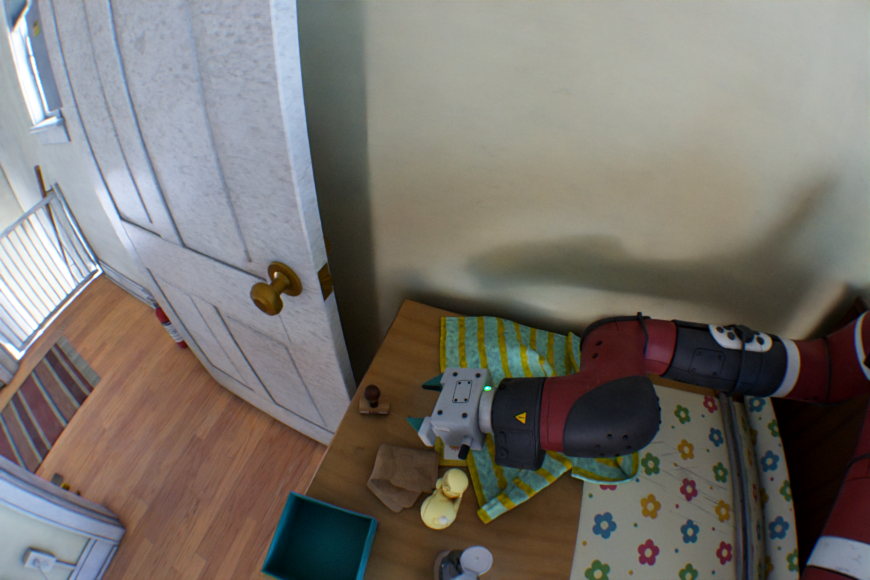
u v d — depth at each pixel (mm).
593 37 304
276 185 335
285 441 1108
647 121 343
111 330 1357
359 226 630
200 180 386
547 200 472
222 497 905
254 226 398
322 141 528
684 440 435
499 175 473
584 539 339
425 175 514
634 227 445
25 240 2637
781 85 224
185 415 1112
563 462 414
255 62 243
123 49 278
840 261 294
